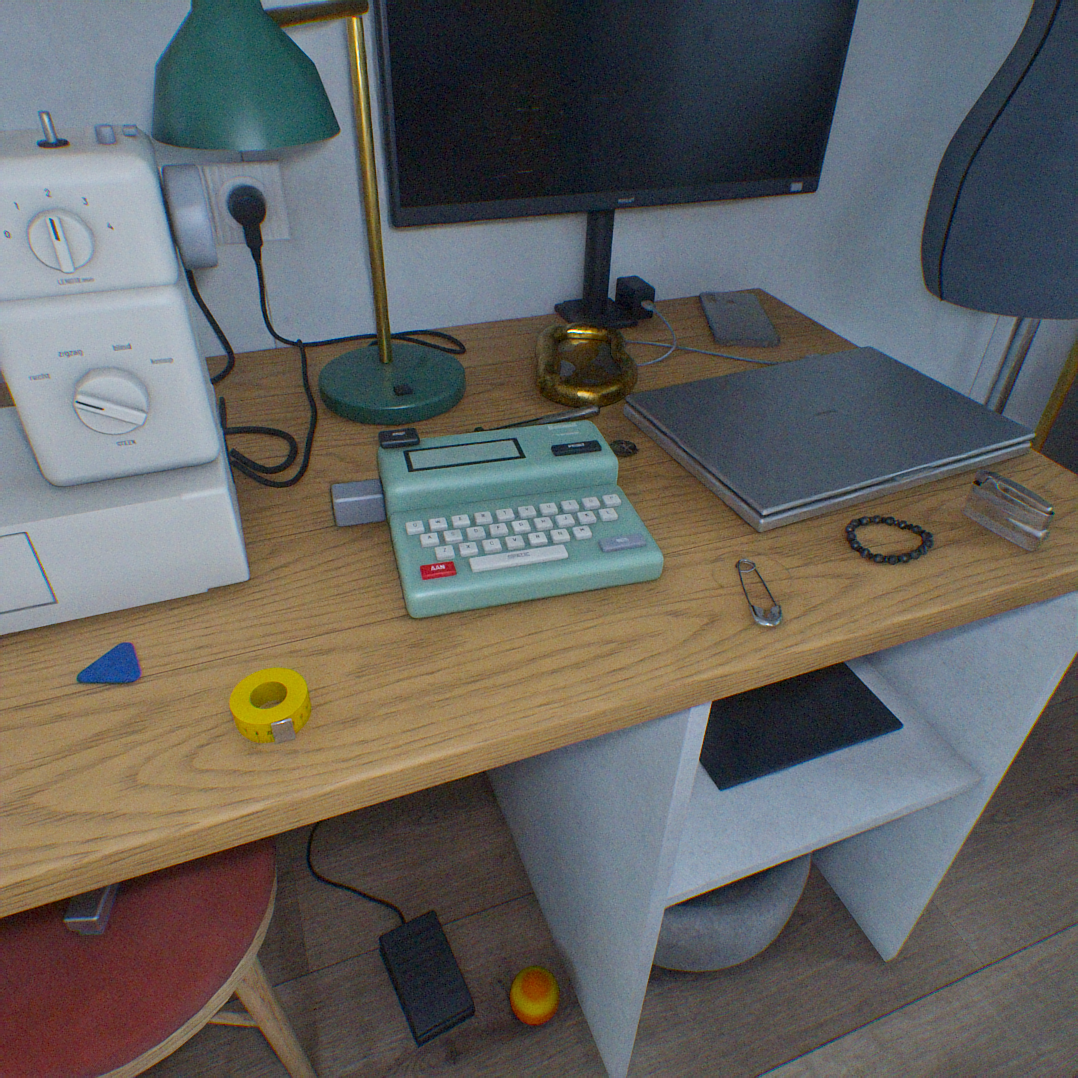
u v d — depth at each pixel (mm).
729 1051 1026
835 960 1122
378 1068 1001
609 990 921
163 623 555
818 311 1241
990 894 1205
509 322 1001
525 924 1152
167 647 537
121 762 463
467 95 736
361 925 1145
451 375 827
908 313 1312
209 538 551
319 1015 1049
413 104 724
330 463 727
